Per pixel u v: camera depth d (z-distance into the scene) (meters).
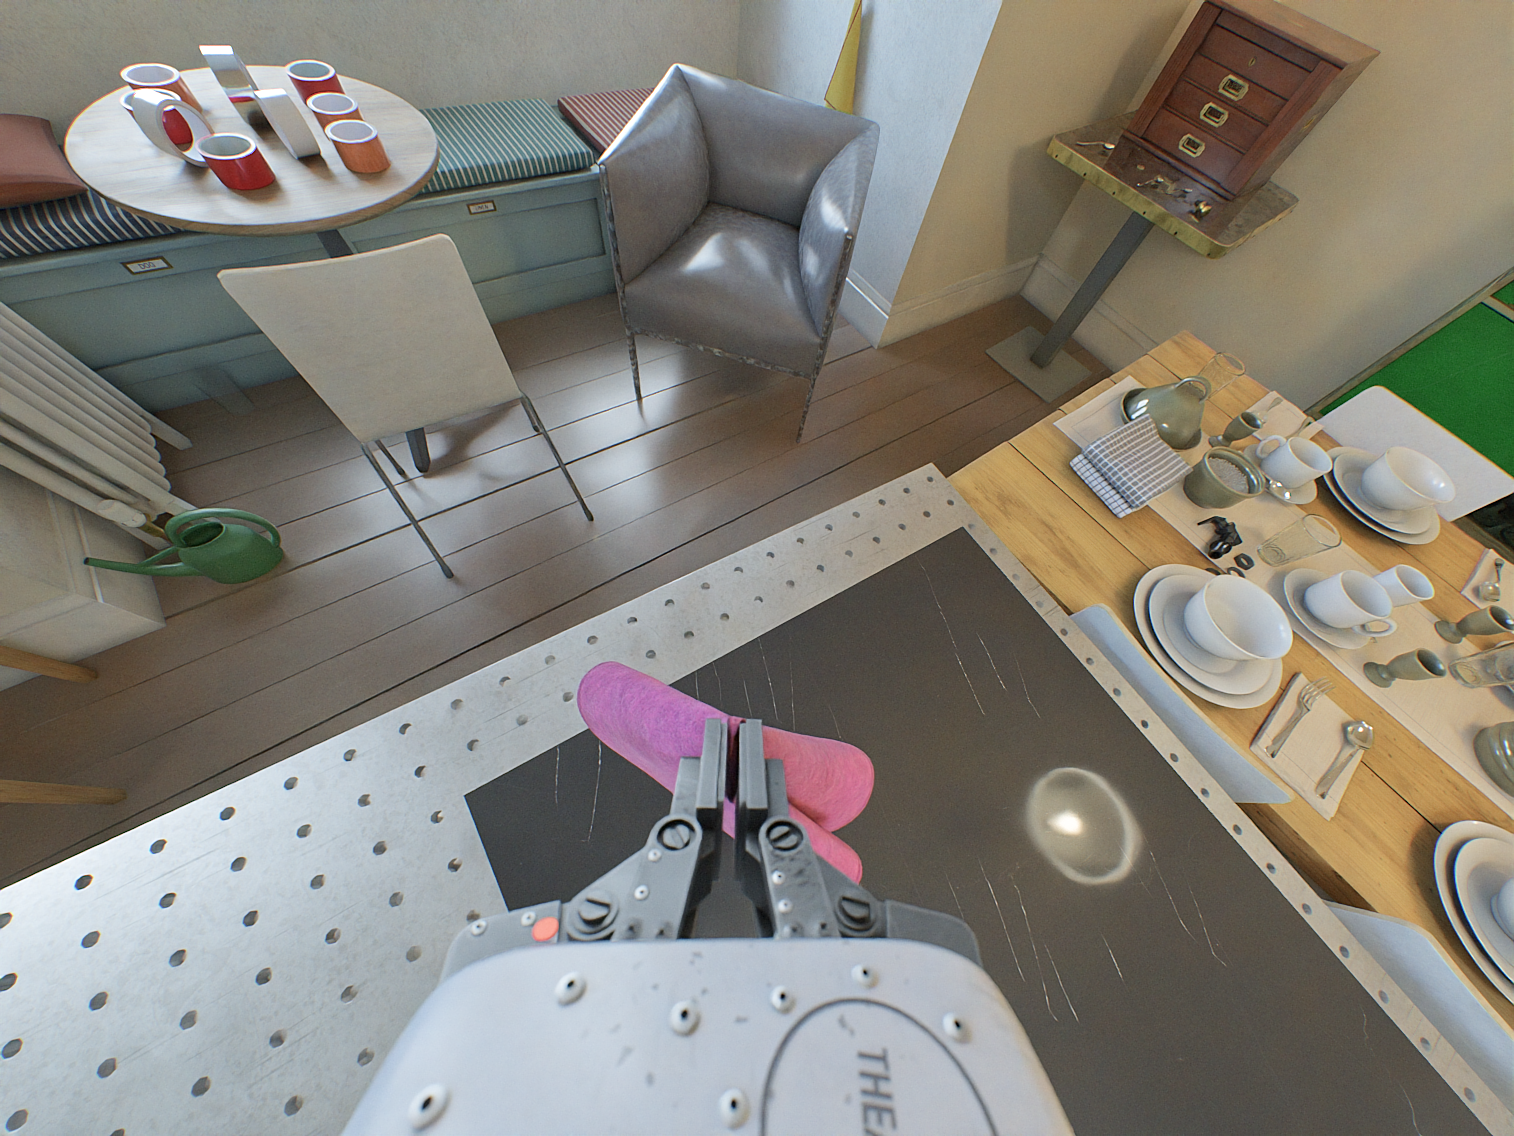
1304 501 0.923
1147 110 1.585
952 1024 0.071
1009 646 0.635
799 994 0.074
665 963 0.077
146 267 1.259
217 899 0.413
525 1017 0.068
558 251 1.811
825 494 1.756
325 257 1.453
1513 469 1.369
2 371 0.994
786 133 1.459
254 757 1.160
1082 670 0.636
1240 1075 0.468
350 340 0.845
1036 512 0.835
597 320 1.966
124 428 1.225
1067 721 0.601
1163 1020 0.478
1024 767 0.568
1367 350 1.705
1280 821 0.665
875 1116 0.061
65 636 1.123
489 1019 0.068
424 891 0.437
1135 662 0.662
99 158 0.898
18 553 1.018
